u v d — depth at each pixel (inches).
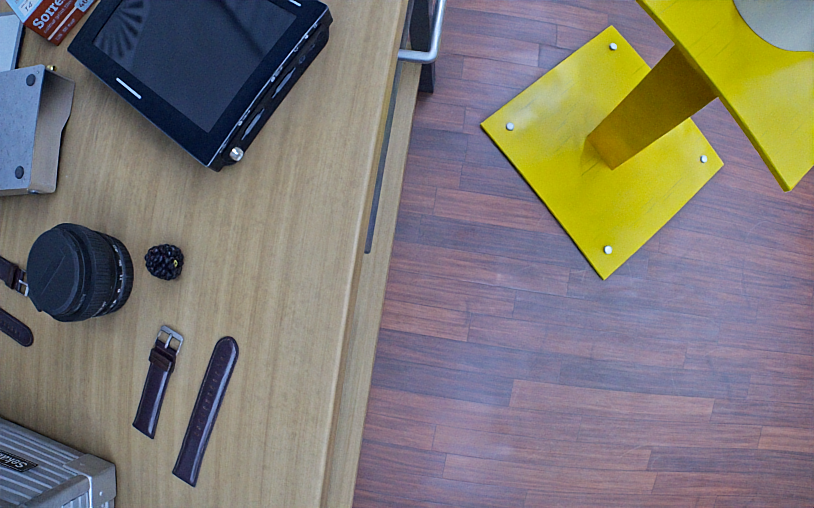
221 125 10.82
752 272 40.05
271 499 11.38
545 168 42.10
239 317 11.75
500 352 41.86
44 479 9.68
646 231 40.92
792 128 16.10
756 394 39.12
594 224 41.40
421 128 43.78
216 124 10.84
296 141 11.93
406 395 42.31
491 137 42.78
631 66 41.98
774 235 40.02
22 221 12.65
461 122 43.50
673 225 41.17
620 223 41.19
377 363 42.71
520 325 41.87
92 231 10.76
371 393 42.58
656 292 40.93
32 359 12.31
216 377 11.58
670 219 41.24
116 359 12.01
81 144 12.58
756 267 40.04
